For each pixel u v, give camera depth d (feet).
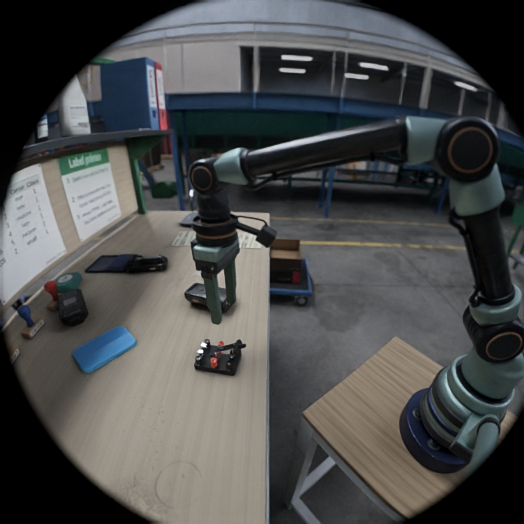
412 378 1.905
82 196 2.659
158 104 3.029
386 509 1.197
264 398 1.368
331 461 3.107
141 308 1.991
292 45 31.639
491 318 0.922
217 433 1.182
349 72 48.583
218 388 1.409
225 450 1.111
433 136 0.714
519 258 8.197
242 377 1.483
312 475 2.950
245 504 0.913
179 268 2.577
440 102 51.744
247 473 1.027
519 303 0.865
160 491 0.920
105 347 1.574
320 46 31.718
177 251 2.919
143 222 3.752
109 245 3.007
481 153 0.669
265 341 1.745
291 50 37.819
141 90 2.688
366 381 1.885
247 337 1.771
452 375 1.229
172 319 1.899
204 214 1.111
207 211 1.103
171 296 2.153
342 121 13.934
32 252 1.985
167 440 1.127
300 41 11.098
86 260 2.651
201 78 33.630
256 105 10.700
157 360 1.553
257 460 1.080
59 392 1.263
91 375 1.402
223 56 32.223
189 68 32.816
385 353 2.137
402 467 1.327
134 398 1.307
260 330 1.838
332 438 1.501
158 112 3.075
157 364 1.525
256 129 14.090
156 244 3.069
